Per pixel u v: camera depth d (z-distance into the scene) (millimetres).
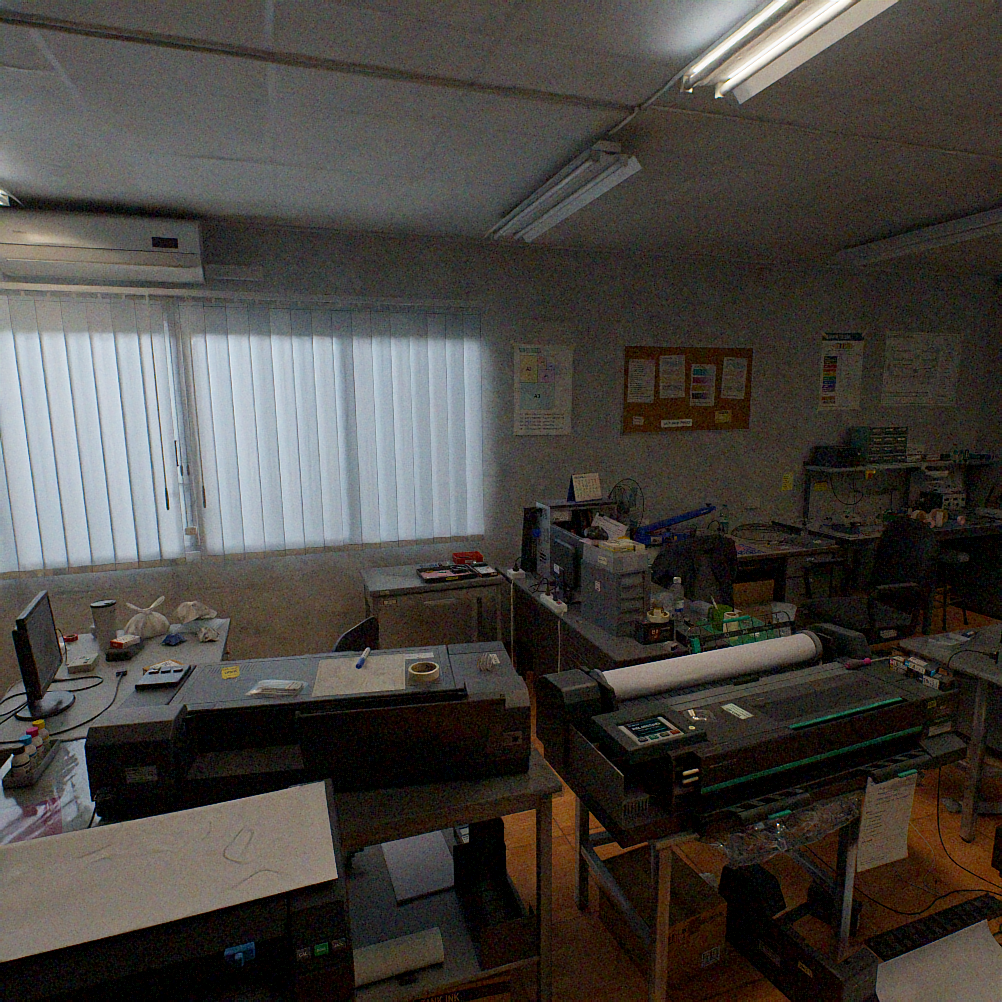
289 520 3842
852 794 1837
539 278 4171
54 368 3337
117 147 2506
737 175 2904
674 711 1807
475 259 4021
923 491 5282
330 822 1258
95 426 3443
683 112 2220
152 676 1880
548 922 1786
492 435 4233
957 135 2485
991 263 4923
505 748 1715
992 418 5517
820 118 2318
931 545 3824
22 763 1726
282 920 1042
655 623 2657
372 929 1901
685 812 1667
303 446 3800
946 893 2294
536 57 1882
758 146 2571
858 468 4917
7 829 1548
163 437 3553
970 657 2546
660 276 4445
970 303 5396
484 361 4139
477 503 4193
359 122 2307
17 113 2204
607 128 2383
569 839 2598
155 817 1254
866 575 5494
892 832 1915
